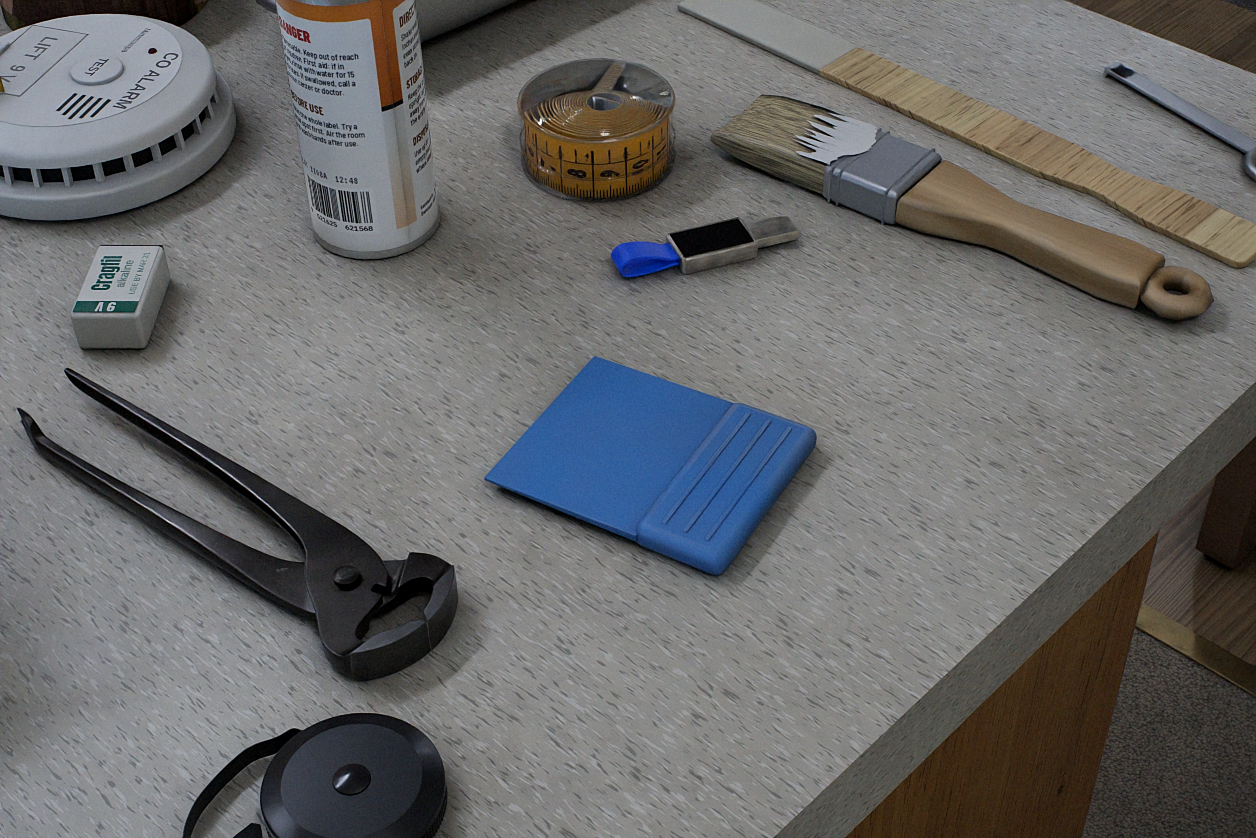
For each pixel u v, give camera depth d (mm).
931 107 792
